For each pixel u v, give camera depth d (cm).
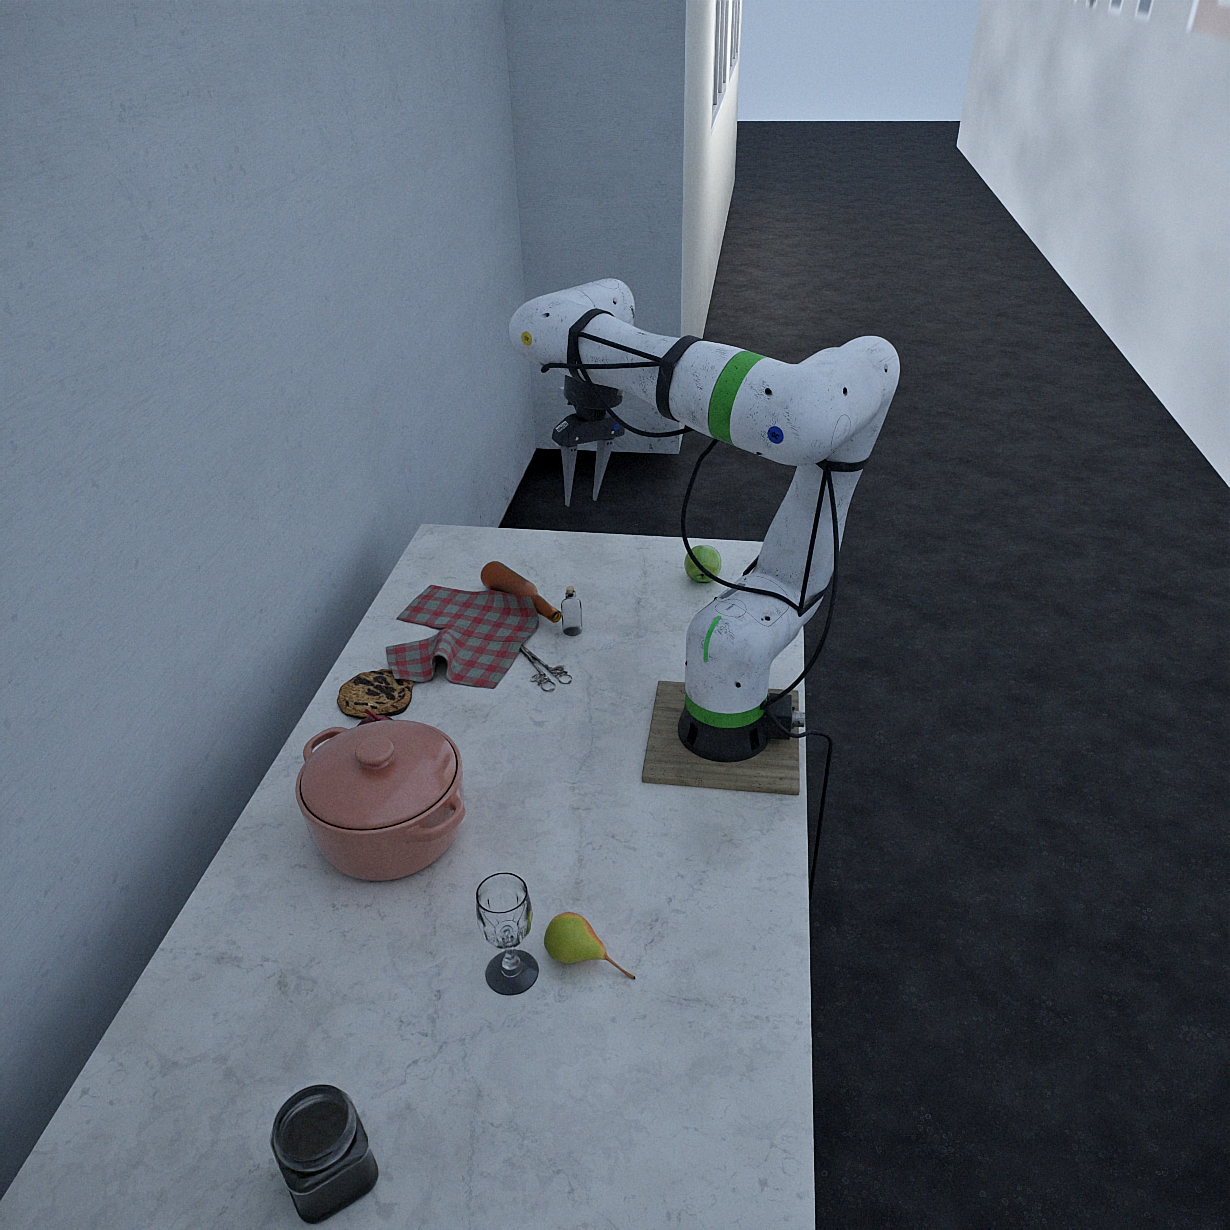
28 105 116.6
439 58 257.3
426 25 246.3
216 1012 126.8
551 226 350.3
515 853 147.8
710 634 150.0
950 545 364.0
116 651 139.4
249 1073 119.8
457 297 285.0
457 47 271.2
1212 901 229.4
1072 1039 201.6
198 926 138.0
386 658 188.7
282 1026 125.0
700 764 160.8
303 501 194.9
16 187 115.5
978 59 946.3
